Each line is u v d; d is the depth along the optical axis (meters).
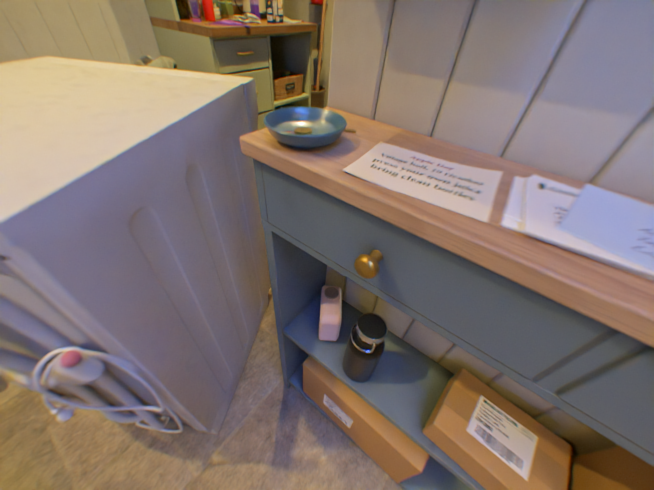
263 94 1.705
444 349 0.595
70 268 0.307
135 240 0.397
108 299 0.364
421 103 0.364
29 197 0.267
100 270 0.345
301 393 0.886
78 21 1.316
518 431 0.476
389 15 0.336
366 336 0.472
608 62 0.247
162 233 0.453
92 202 0.320
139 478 0.766
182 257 0.515
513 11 0.268
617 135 0.267
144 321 0.440
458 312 0.279
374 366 0.542
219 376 0.794
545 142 0.305
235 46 1.428
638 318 0.174
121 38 1.466
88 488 0.745
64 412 0.496
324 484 0.777
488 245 0.213
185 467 0.788
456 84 0.328
